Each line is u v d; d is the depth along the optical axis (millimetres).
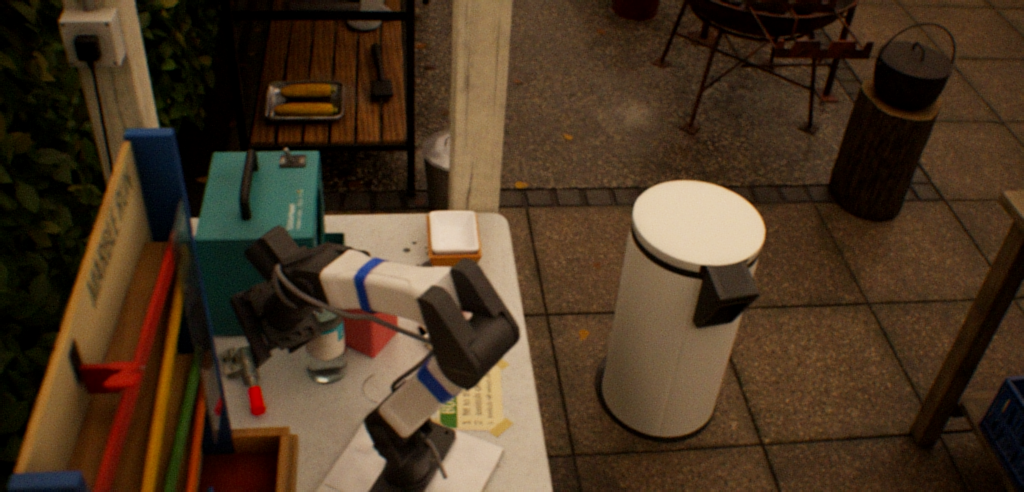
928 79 2911
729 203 2247
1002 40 4366
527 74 3810
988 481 2444
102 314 942
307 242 1512
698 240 2134
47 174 1865
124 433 863
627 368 2382
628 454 2435
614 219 3152
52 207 1871
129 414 882
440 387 1208
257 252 1295
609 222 3138
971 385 2699
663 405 2389
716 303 2065
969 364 2319
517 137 3471
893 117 3001
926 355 2778
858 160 3164
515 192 3226
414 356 1625
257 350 1376
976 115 3834
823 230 3189
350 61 3366
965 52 4244
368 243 1835
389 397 1302
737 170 3416
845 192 3252
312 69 3309
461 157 1853
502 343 1148
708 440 2487
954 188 3433
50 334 1764
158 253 1094
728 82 3879
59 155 1897
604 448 2444
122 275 1017
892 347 2797
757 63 4016
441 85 3702
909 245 3162
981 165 3560
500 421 1533
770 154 3508
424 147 2962
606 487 2354
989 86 4025
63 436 819
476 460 1457
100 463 831
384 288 1170
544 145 3445
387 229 1870
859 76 3999
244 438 1406
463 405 1552
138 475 965
